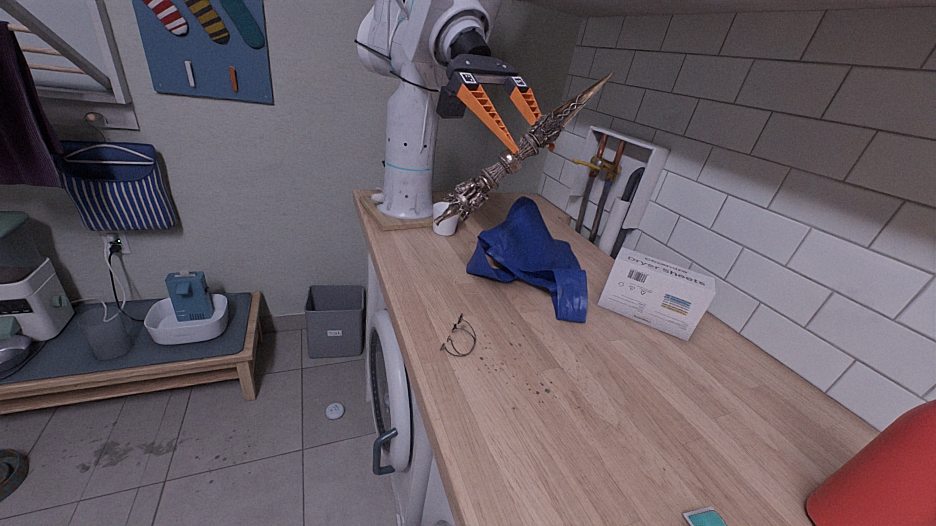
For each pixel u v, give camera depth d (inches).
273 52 49.16
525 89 20.90
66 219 50.44
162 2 42.15
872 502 13.97
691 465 17.79
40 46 41.08
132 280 57.47
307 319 62.15
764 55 25.93
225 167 54.07
